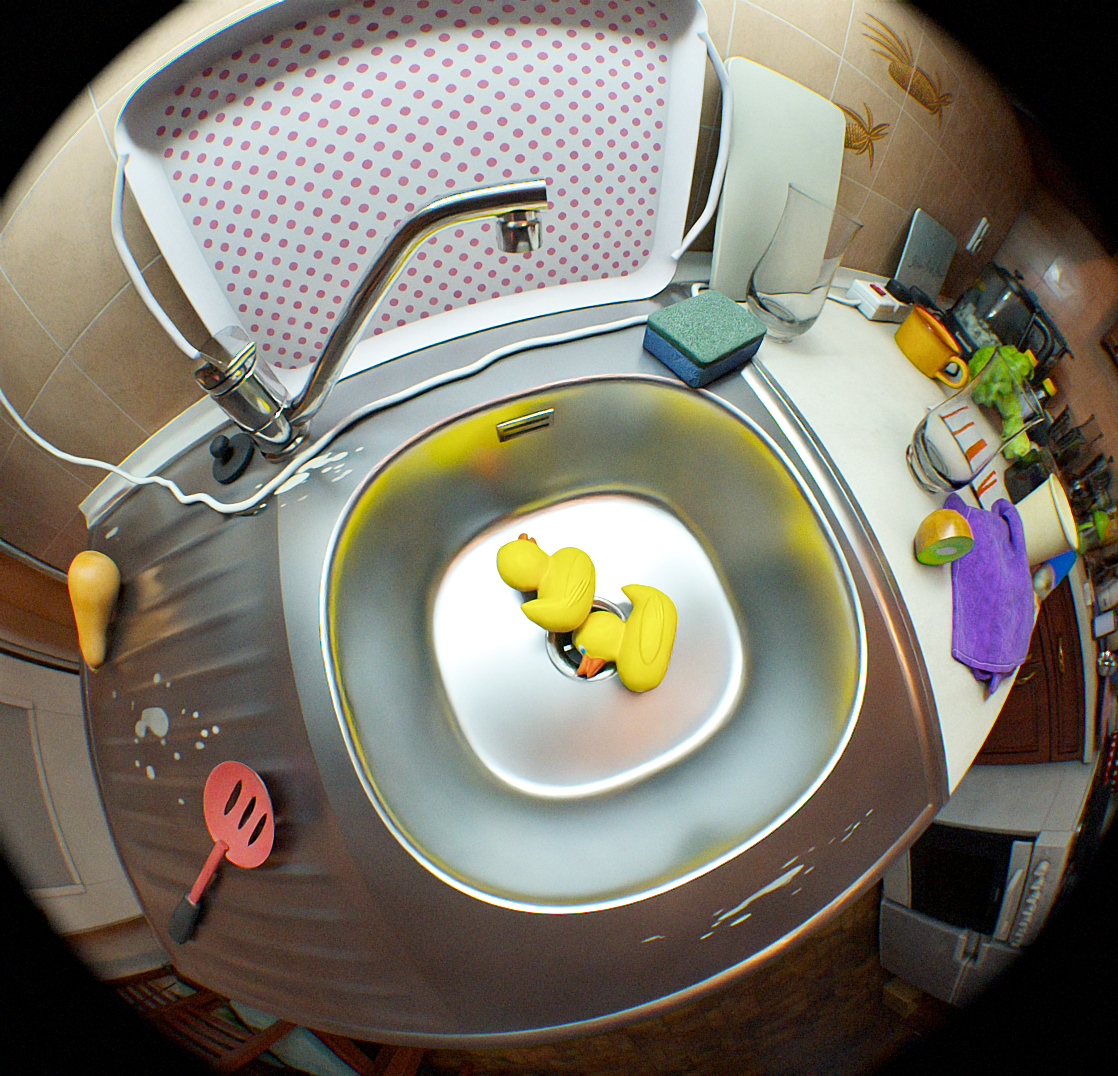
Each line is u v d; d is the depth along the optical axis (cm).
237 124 6.5
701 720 29.8
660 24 7.1
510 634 33.7
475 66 9.8
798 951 47.7
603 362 26.7
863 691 16.9
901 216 23.6
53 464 13.5
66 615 45.5
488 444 28.6
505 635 33.7
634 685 27.6
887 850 11.4
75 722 33.3
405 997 8.9
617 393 27.6
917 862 38.0
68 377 10.4
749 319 24.5
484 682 31.8
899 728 15.4
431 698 29.2
